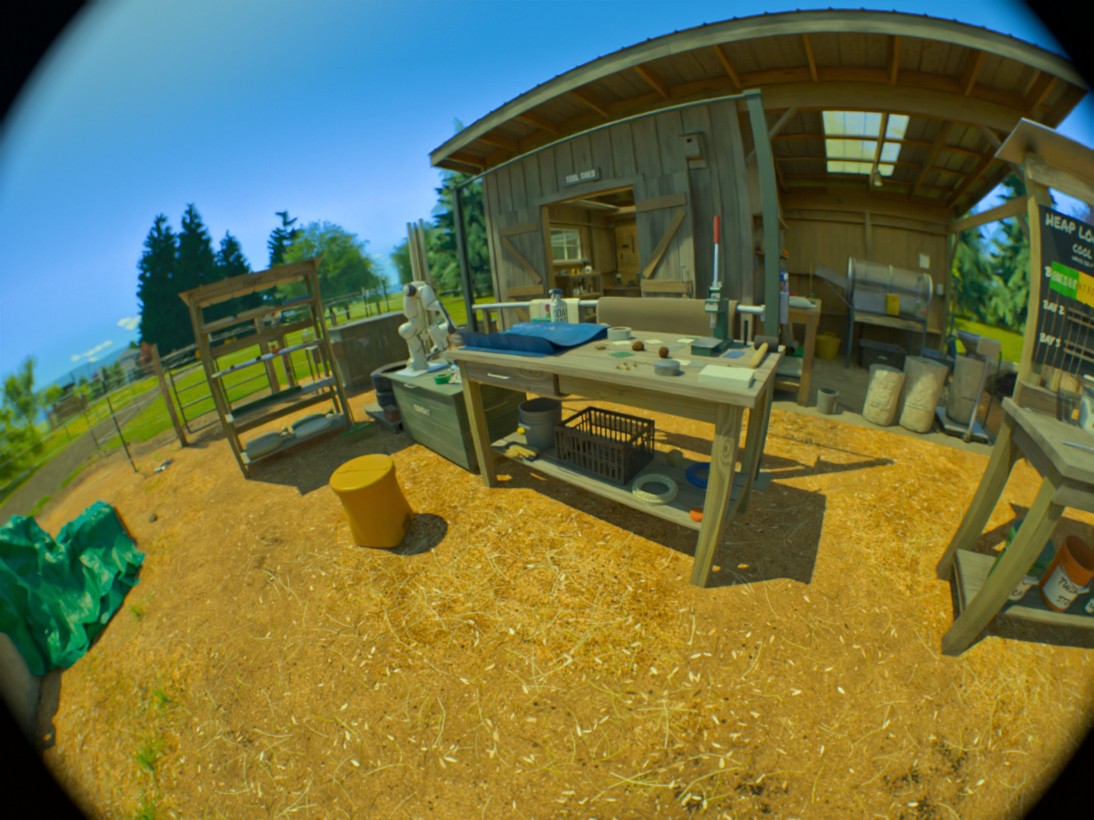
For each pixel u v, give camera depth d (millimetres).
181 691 542
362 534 1547
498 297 4554
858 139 1988
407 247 45767
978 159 1074
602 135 2738
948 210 2168
